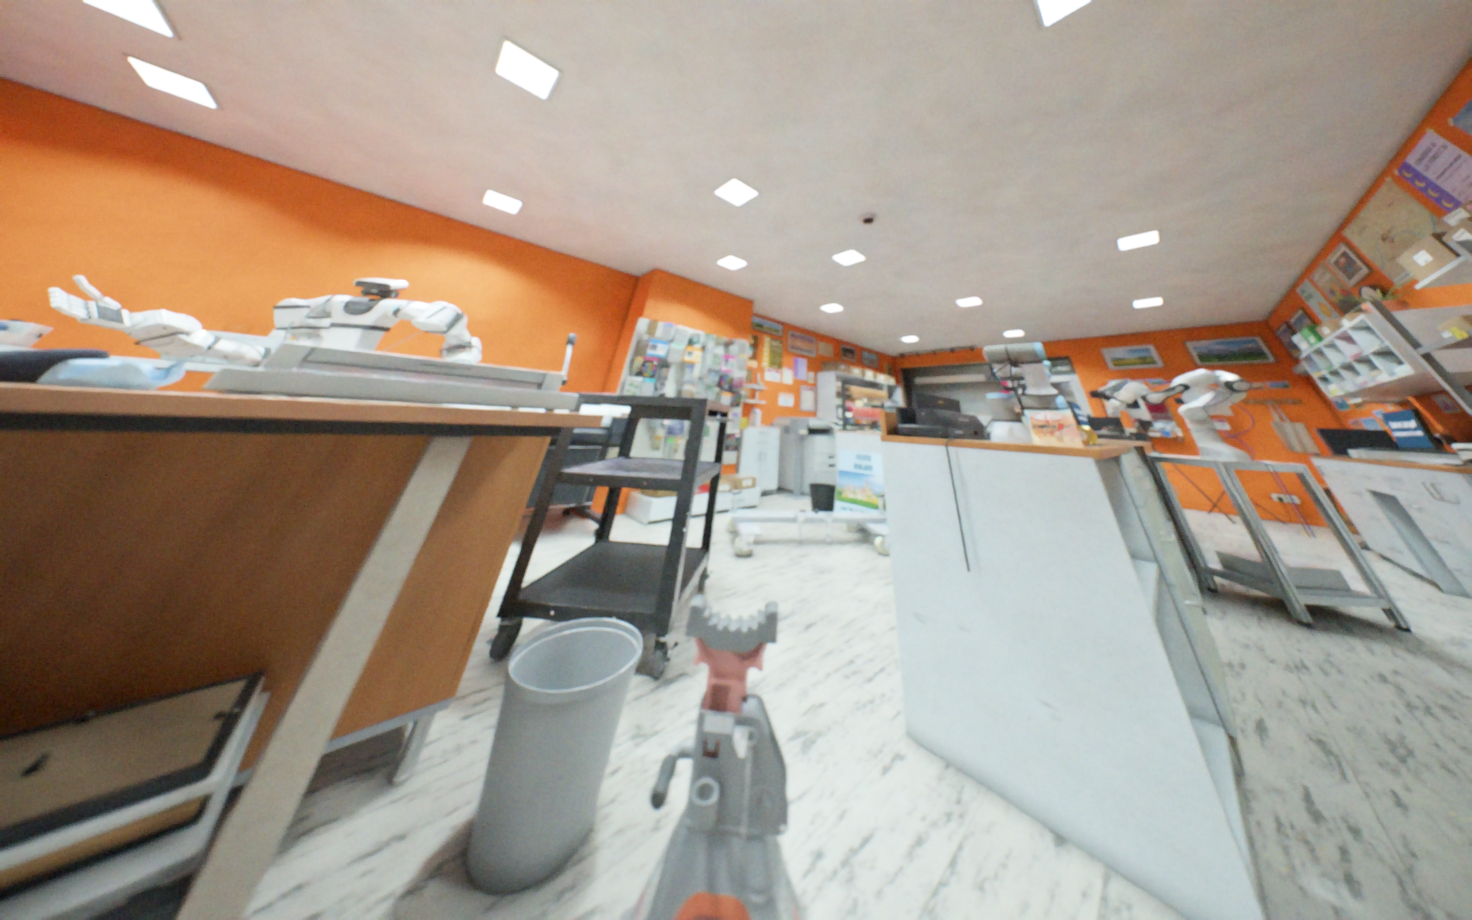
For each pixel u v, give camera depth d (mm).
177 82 1819
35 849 383
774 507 3274
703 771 520
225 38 1592
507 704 677
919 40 1456
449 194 2677
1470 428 2247
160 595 628
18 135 1828
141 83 1847
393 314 1417
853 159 2121
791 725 916
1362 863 673
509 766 629
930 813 723
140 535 634
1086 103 1692
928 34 1432
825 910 570
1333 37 1371
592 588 1258
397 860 605
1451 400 2286
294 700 466
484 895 567
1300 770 862
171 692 608
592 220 2937
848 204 2553
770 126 1915
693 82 1687
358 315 1385
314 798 693
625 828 669
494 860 583
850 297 4385
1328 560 2531
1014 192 2338
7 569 556
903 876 618
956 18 1372
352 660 504
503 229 3158
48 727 501
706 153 2133
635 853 632
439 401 628
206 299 2049
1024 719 784
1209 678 924
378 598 537
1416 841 716
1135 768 670
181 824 437
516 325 3070
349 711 716
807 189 2413
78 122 1957
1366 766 882
